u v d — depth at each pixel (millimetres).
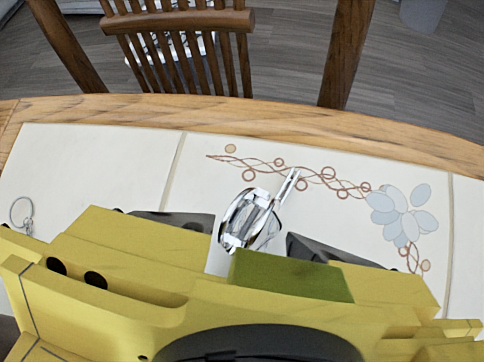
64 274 67
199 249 87
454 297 154
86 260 68
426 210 178
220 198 202
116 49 1409
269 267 68
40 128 257
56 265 66
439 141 193
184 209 203
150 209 207
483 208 170
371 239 178
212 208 201
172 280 71
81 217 85
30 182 235
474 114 993
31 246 79
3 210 230
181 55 364
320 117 213
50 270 61
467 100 1021
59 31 346
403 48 1160
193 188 208
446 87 1058
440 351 57
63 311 59
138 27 323
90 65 433
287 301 58
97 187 220
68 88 1366
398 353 61
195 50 351
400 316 74
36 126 259
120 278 66
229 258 187
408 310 77
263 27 1300
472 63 1089
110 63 1372
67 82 1387
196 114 229
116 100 249
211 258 189
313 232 186
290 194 197
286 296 60
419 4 1278
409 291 88
